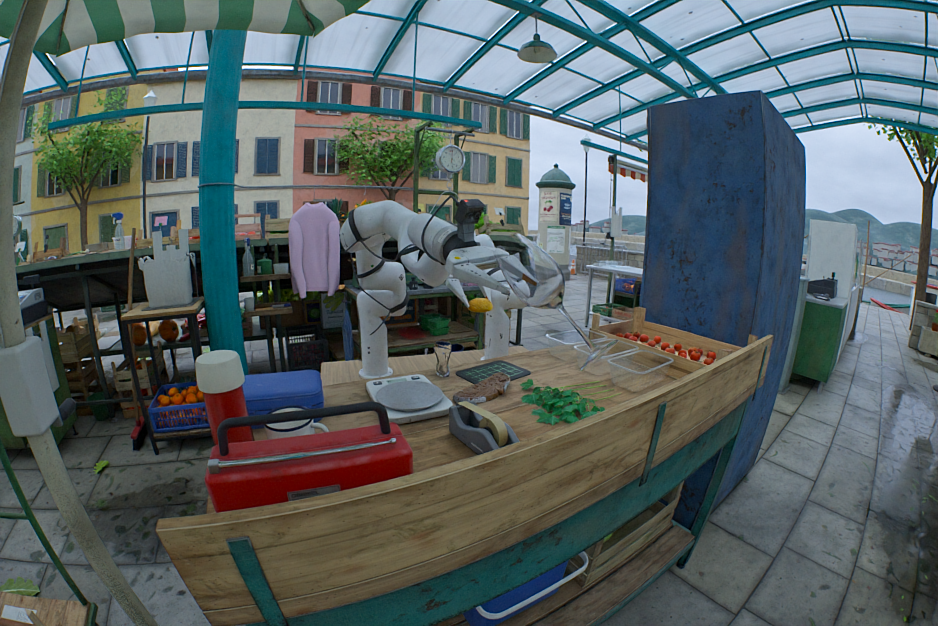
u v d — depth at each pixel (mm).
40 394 312
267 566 294
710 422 734
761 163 914
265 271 2123
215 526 263
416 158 2524
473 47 3985
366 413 764
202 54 3098
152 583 884
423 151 17071
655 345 1184
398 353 2984
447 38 3762
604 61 4210
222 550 269
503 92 5253
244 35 1610
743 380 814
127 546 1003
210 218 1758
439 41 3815
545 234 9502
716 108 1010
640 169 5200
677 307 1291
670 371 962
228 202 1813
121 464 1510
